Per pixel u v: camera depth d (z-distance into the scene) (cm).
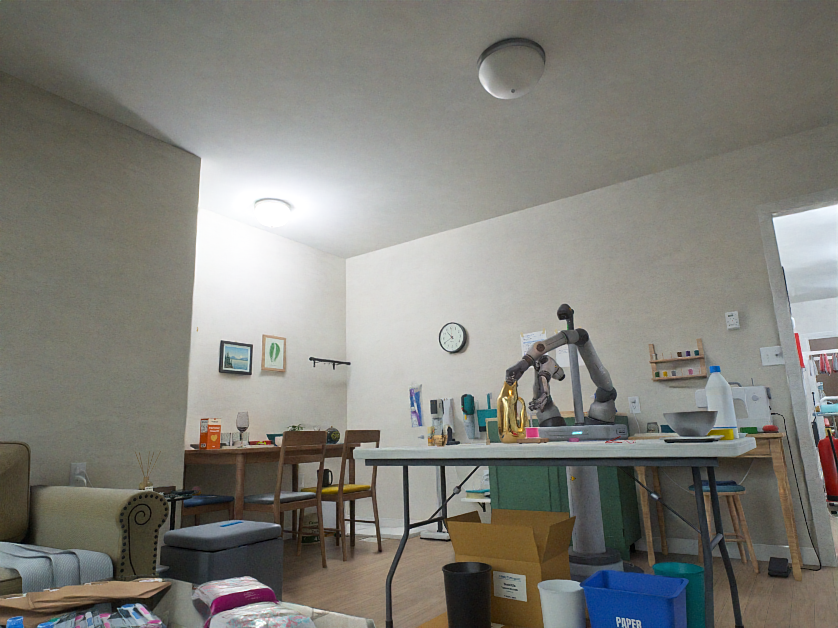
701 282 370.2
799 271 672.2
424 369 488.9
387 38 255.7
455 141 347.5
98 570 179.3
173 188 336.8
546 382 267.0
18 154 269.3
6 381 250.8
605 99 308.7
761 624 222.1
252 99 297.8
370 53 265.3
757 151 363.4
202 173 377.6
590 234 420.4
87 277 287.1
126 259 305.7
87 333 282.8
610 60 276.2
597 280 411.5
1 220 259.0
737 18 250.7
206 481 400.3
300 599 278.7
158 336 314.1
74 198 287.8
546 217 444.0
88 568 177.4
